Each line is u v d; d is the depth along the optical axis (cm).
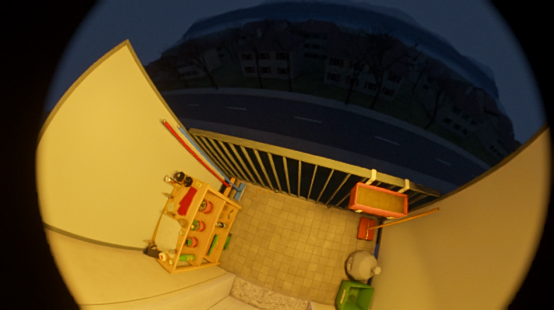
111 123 37.4
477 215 33.6
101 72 20.3
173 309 37.5
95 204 30.2
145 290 32.9
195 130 101.5
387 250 111.7
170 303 36.9
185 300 48.9
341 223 156.4
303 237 150.1
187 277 74.9
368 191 85.9
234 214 152.4
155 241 72.3
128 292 22.2
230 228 154.8
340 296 103.1
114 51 21.4
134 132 54.8
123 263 36.2
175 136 90.1
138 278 36.6
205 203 114.4
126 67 33.9
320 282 122.9
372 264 100.0
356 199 83.7
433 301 34.4
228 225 145.7
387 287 82.7
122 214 49.9
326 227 155.0
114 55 22.9
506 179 19.1
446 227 54.3
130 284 27.7
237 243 145.9
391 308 62.3
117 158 45.7
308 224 157.6
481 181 35.7
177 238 76.2
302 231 153.6
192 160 115.4
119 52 24.8
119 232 45.5
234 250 141.5
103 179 36.7
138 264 47.4
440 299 31.0
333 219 159.3
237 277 125.1
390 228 122.8
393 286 76.6
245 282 122.6
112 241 38.3
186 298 50.2
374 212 82.8
